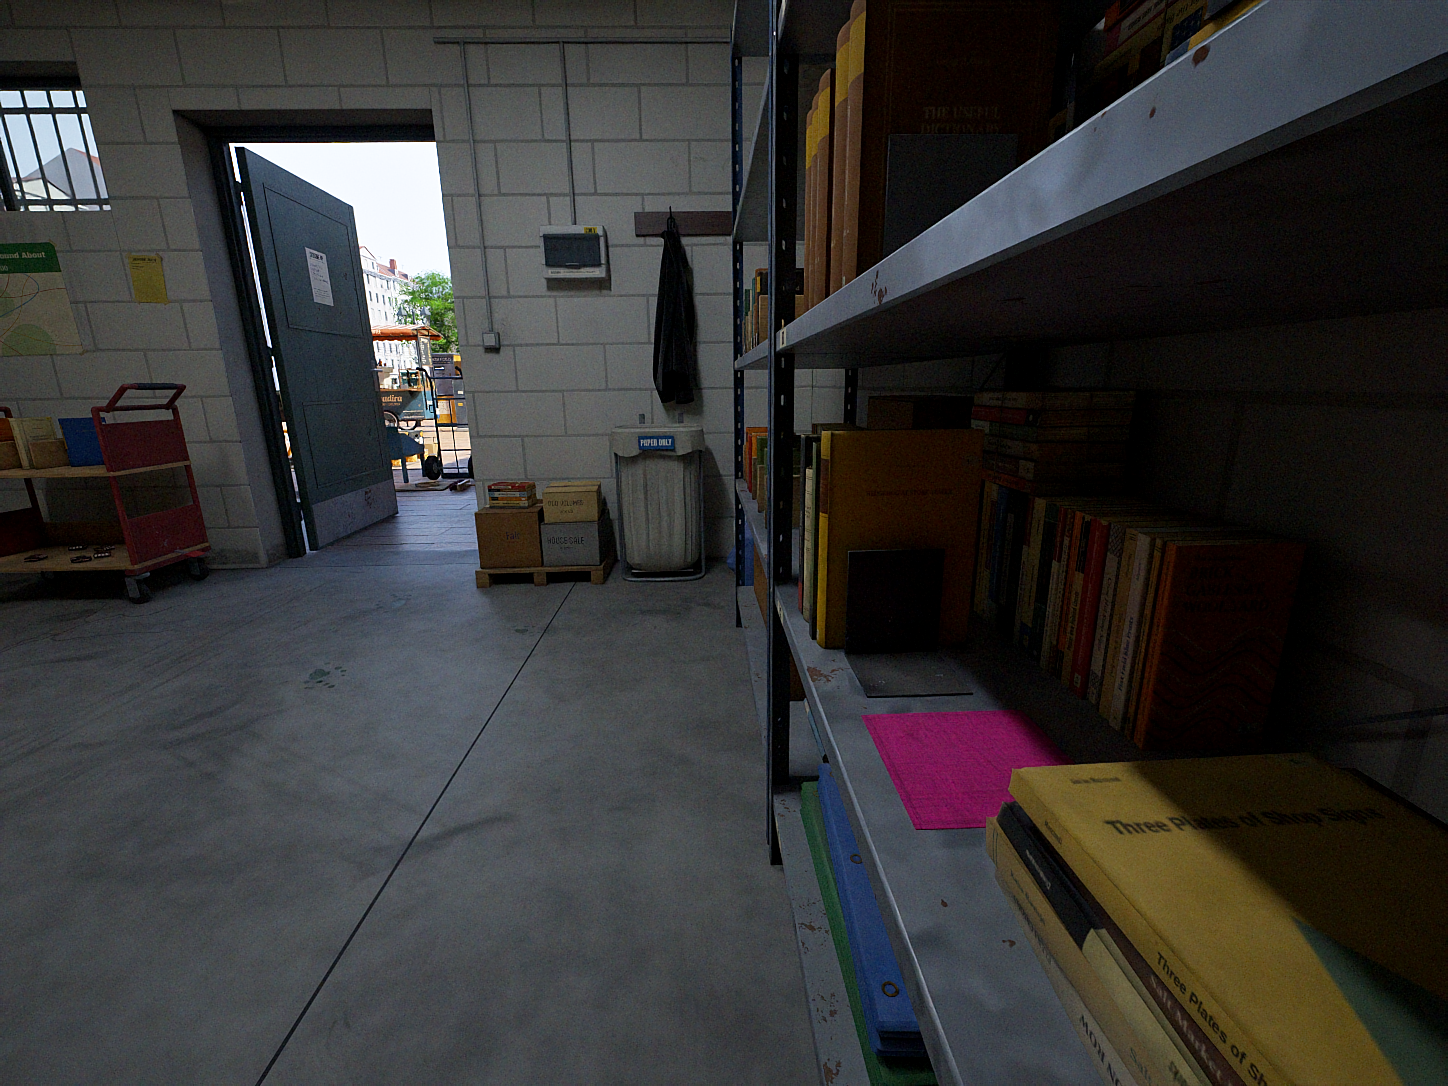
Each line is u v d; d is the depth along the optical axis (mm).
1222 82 140
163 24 2681
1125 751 577
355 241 4116
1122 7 571
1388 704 516
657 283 3002
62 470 2677
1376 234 212
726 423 3179
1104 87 587
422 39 2724
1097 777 373
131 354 3008
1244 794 356
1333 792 357
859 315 464
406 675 2032
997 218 245
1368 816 337
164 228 2878
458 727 1716
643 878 1180
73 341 2982
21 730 1736
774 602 1109
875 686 701
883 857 453
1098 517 642
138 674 2071
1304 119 122
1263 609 546
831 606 794
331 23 2699
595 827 1319
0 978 998
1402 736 507
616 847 1260
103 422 2840
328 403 3733
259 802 1416
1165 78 156
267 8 2678
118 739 1683
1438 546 478
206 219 2945
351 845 1278
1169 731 574
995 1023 335
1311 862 306
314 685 1974
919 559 757
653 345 3072
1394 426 507
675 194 2909
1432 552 482
